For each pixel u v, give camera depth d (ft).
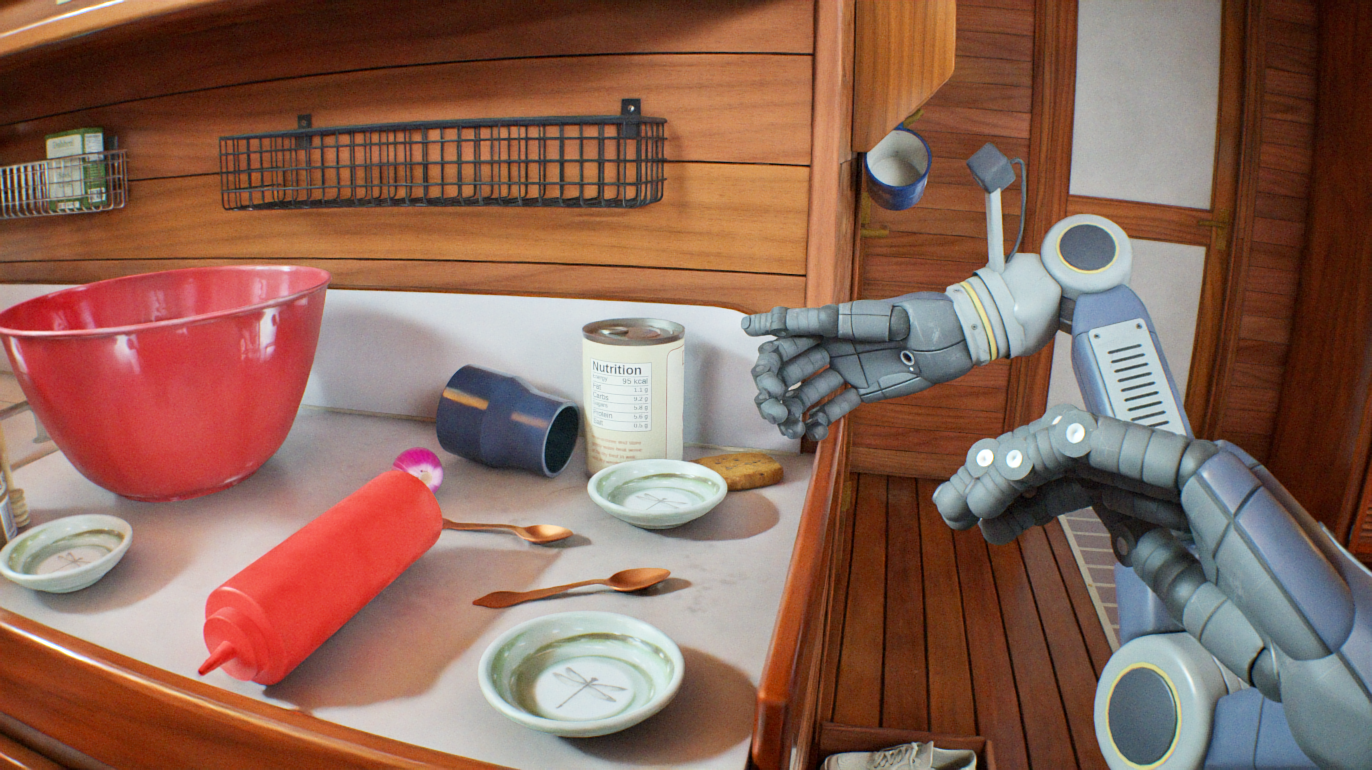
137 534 1.754
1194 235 8.863
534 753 1.176
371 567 1.456
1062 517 9.163
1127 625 1.507
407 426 2.543
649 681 1.303
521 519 1.943
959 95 8.995
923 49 3.304
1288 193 8.356
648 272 2.367
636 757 1.177
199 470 1.863
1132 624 1.494
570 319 2.406
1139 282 9.204
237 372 1.805
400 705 1.263
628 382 2.055
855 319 1.897
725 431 2.398
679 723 1.256
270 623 1.213
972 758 4.728
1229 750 1.203
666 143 2.255
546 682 1.300
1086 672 6.310
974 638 6.880
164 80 2.539
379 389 2.614
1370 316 6.925
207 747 1.058
